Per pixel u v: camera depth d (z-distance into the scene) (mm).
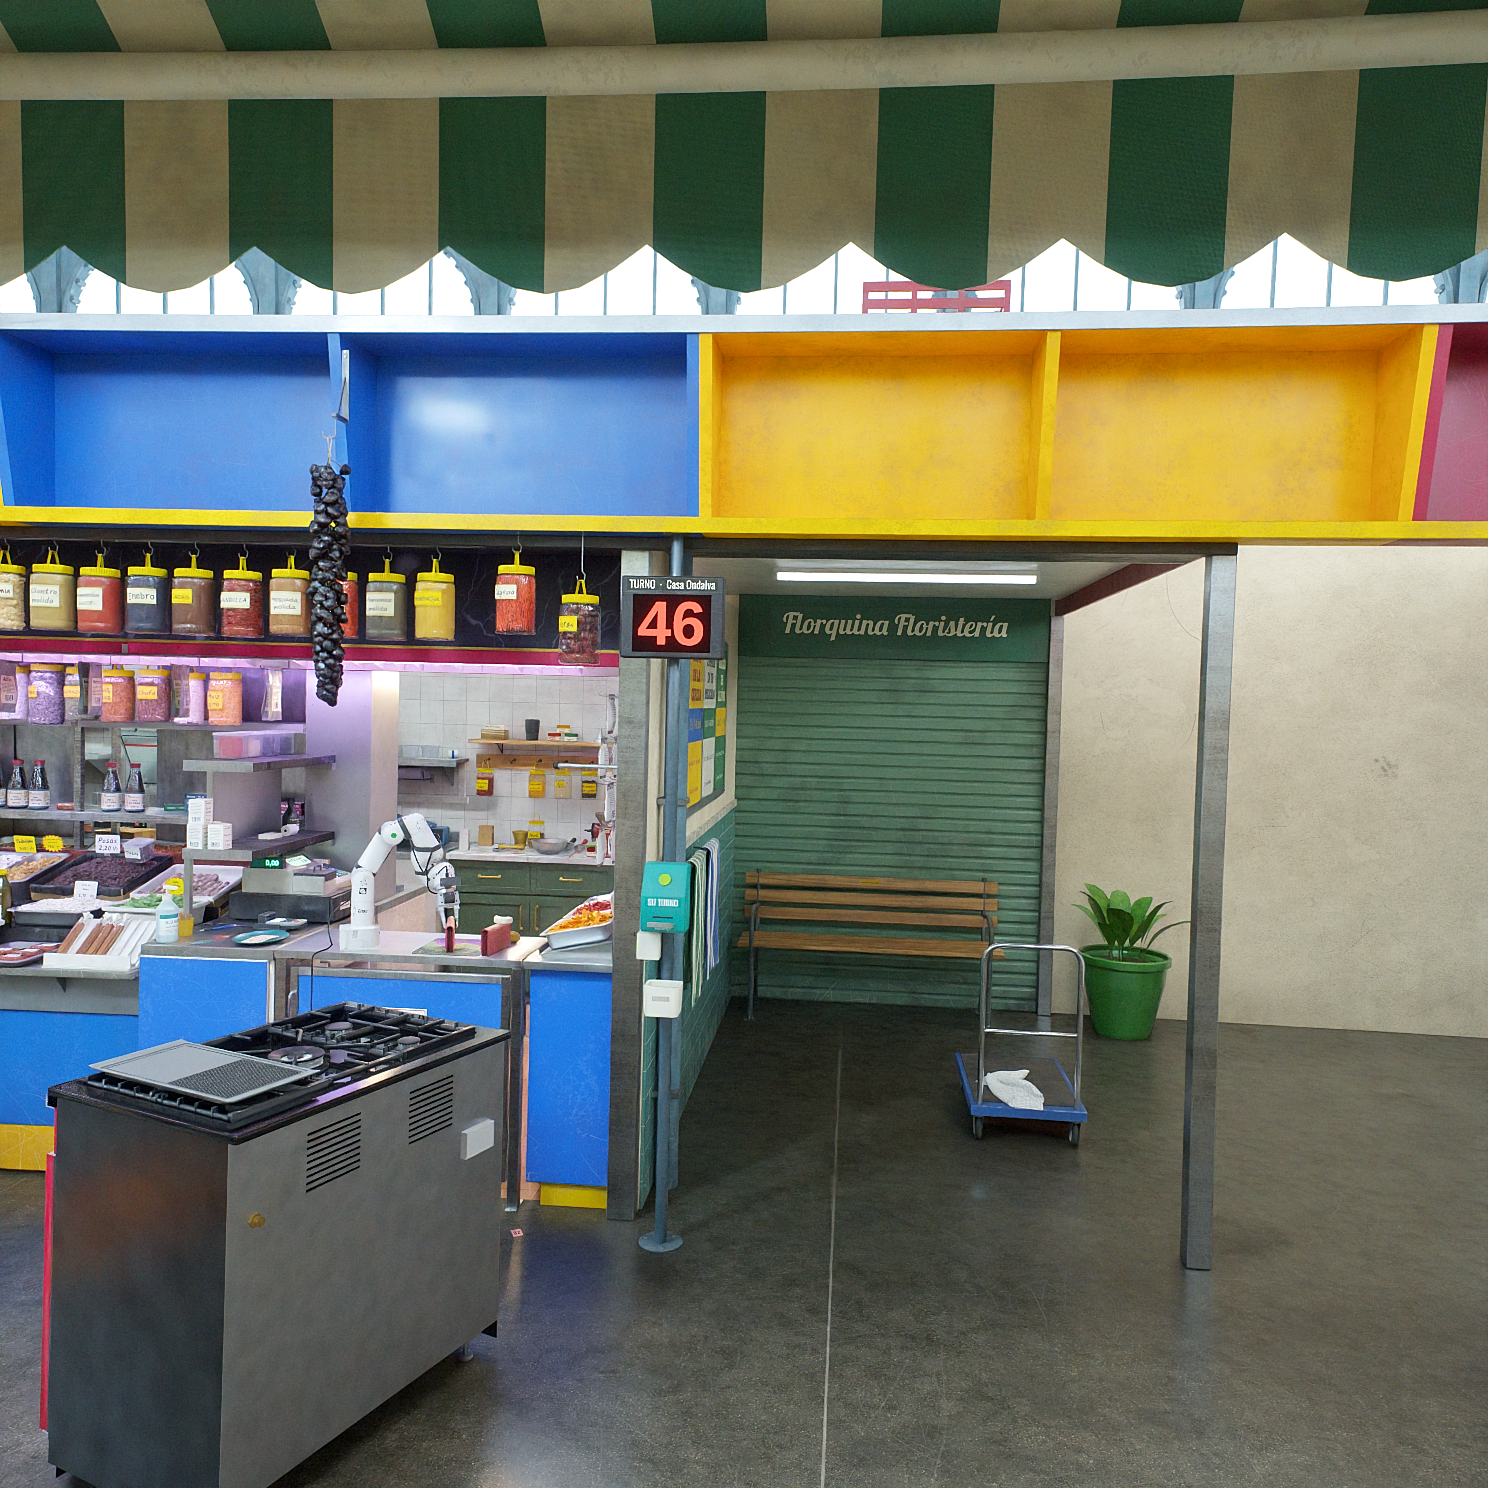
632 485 4010
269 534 4083
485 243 857
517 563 3929
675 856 3895
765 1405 3068
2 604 4167
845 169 830
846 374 3926
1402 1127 5288
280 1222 2587
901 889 6982
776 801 7145
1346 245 800
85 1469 2688
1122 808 6965
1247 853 6905
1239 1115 5364
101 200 884
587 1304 3545
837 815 7111
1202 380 3816
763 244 837
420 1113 3090
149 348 4088
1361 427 3774
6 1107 4423
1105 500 3858
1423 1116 5444
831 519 3741
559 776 7293
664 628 3792
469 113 855
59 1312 2727
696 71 826
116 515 3975
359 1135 2782
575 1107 4174
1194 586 6882
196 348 4067
